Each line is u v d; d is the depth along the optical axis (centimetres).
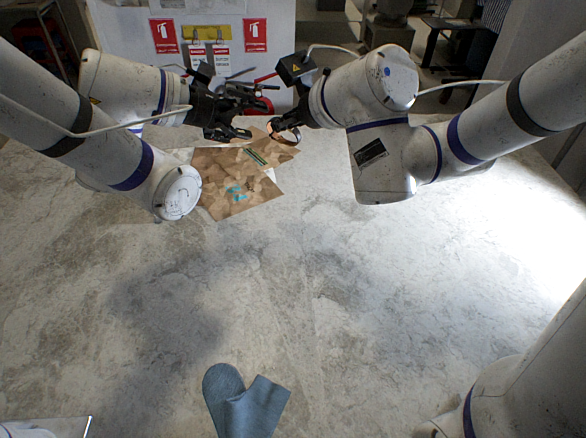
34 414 62.5
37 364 68.8
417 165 54.0
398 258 90.4
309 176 113.0
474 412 33.8
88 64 53.7
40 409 63.2
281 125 69.0
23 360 69.3
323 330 75.8
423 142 54.2
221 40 149.9
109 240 91.9
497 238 96.2
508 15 164.1
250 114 159.0
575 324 23.8
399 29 384.9
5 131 36.7
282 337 74.5
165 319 76.6
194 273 85.4
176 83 61.7
